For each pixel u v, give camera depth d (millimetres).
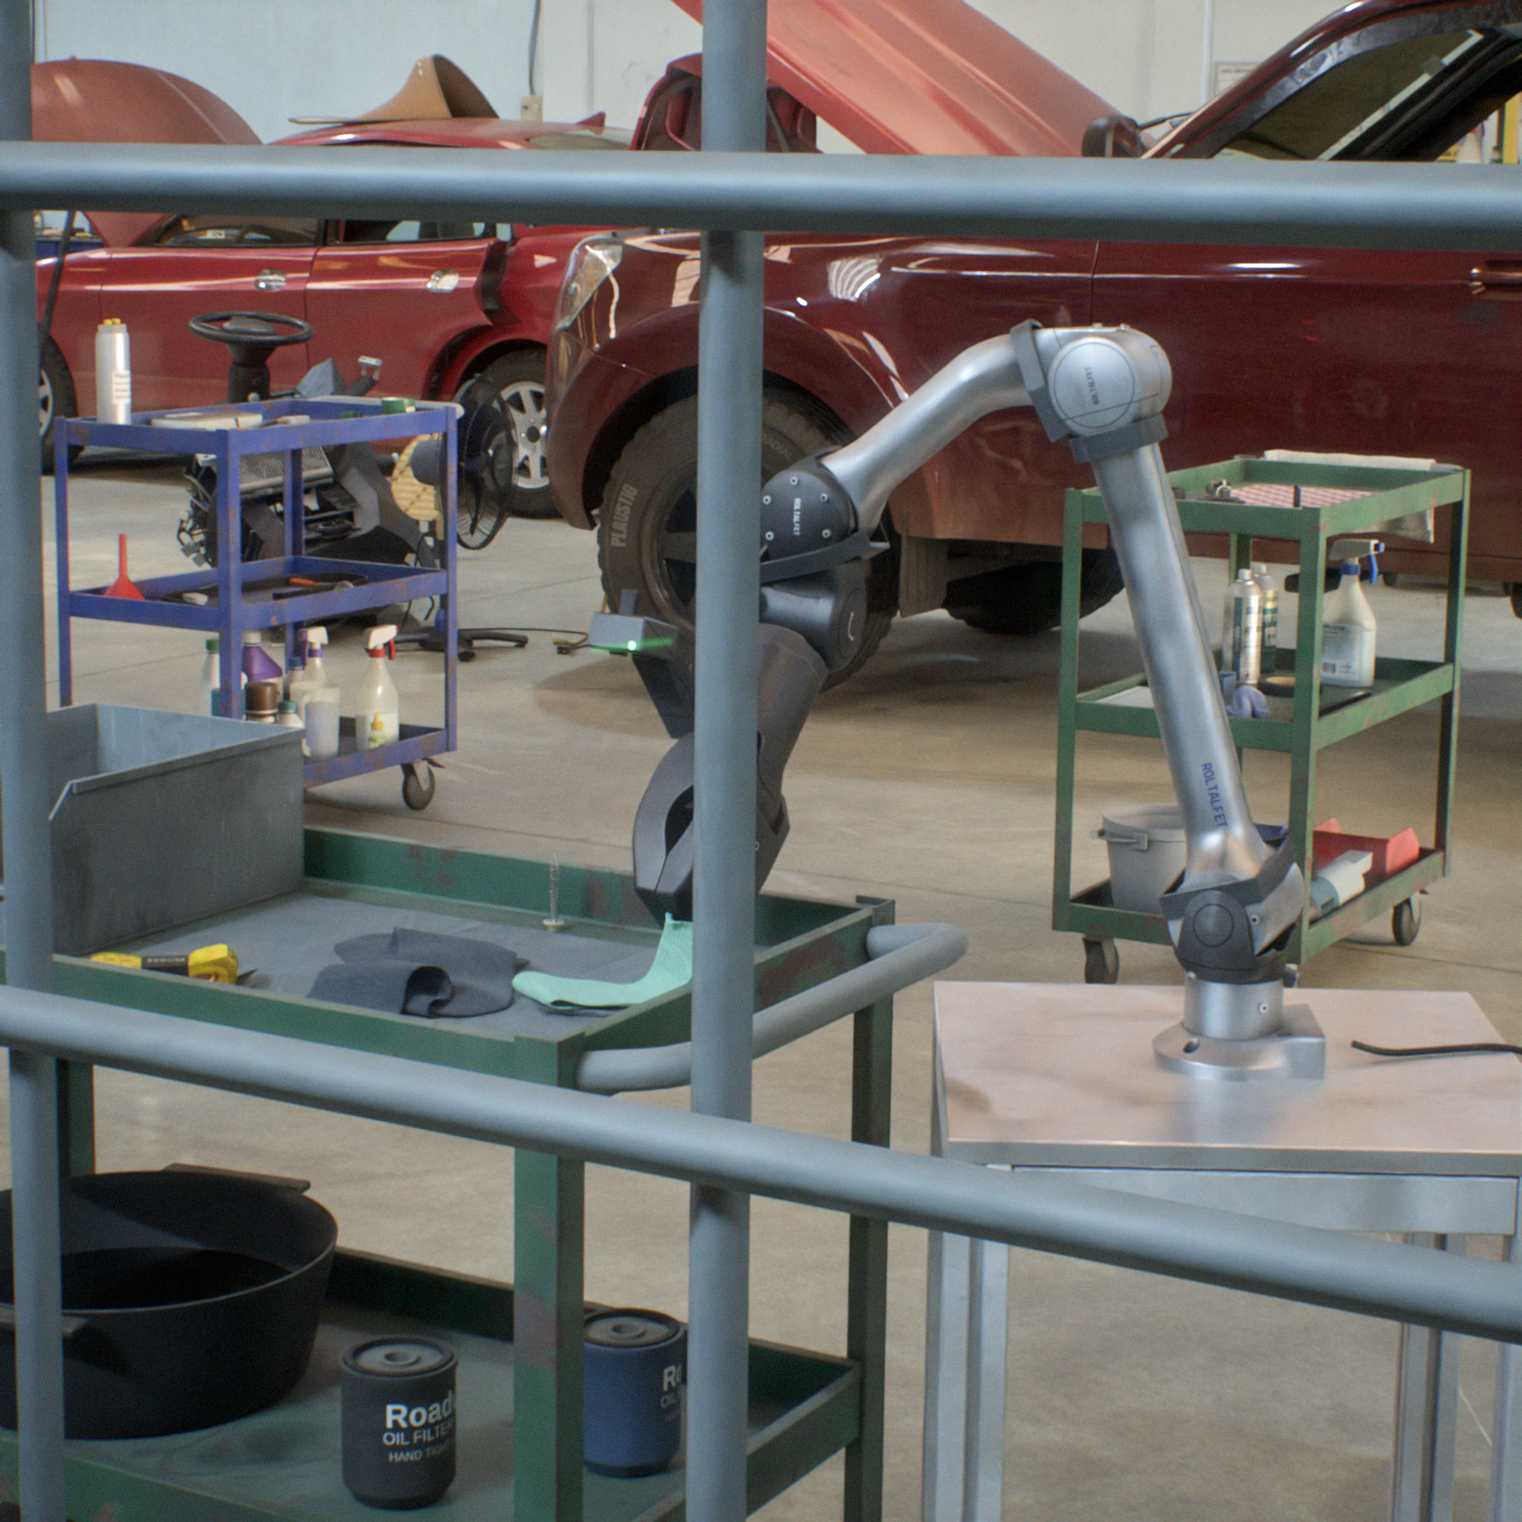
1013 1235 156
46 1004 186
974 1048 2102
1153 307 6994
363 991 2005
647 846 2035
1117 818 5121
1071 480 7174
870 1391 2186
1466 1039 2144
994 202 148
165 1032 181
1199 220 144
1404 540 6797
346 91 16336
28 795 189
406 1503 2038
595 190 158
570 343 7801
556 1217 1803
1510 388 6597
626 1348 2077
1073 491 4909
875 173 151
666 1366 2090
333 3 16299
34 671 188
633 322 7628
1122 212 145
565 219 161
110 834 2150
